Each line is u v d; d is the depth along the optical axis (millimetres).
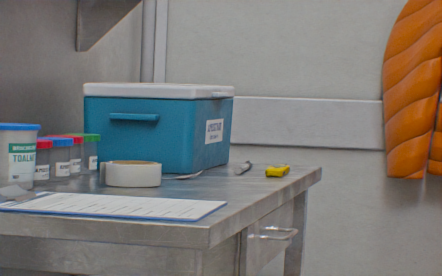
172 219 1376
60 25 2198
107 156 2091
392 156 2611
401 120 2584
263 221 1759
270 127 2802
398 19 2657
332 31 2748
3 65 1943
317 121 2766
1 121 1953
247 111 2814
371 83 2735
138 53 2728
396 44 2647
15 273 2062
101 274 1702
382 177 2754
